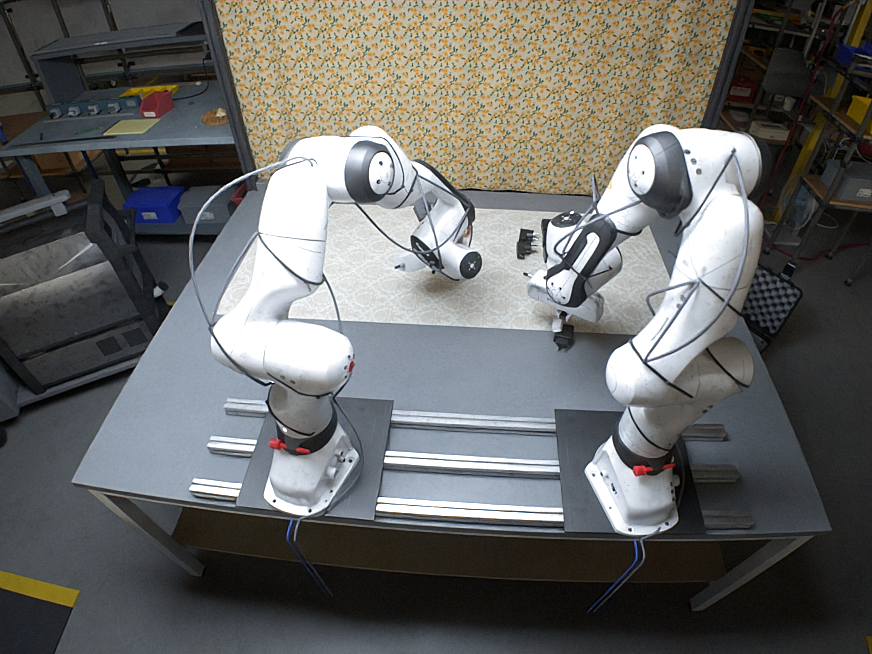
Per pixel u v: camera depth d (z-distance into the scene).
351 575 1.568
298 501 0.946
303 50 1.546
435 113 1.683
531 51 1.508
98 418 1.991
